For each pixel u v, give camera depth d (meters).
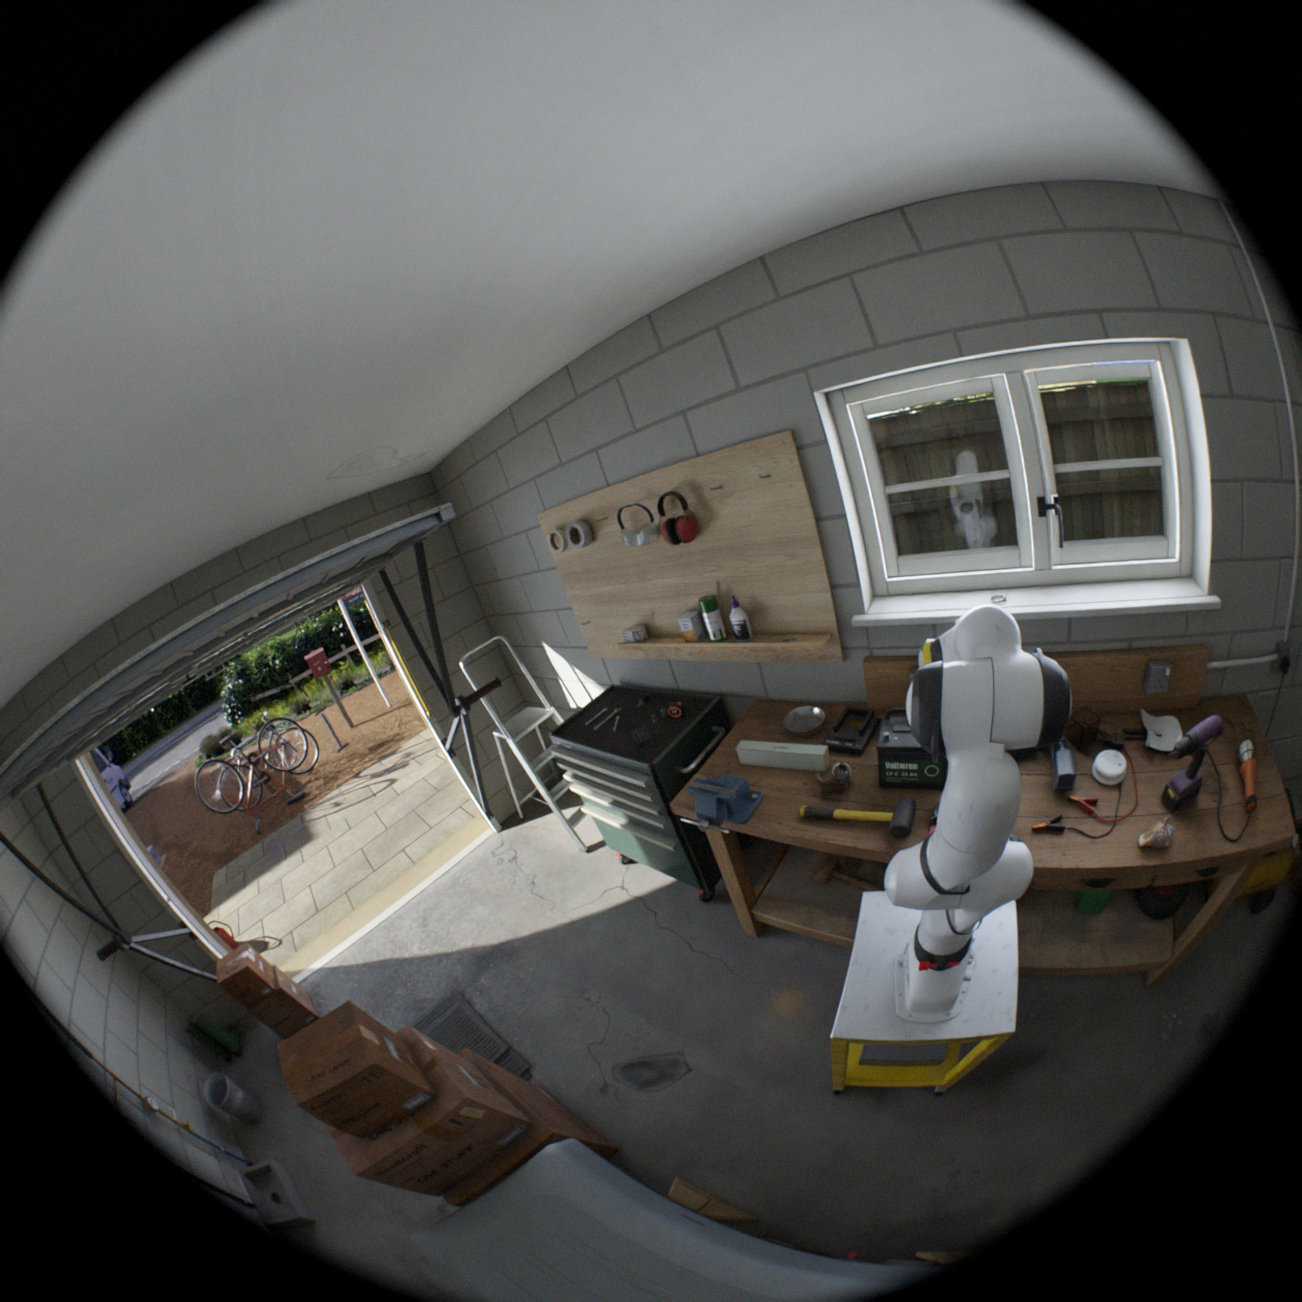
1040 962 0.709
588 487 1.838
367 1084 0.433
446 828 2.999
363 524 2.323
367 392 1.040
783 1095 0.837
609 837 2.111
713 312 1.177
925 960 0.537
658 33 0.189
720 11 0.145
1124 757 0.659
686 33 0.190
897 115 0.324
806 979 1.278
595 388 1.586
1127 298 0.400
